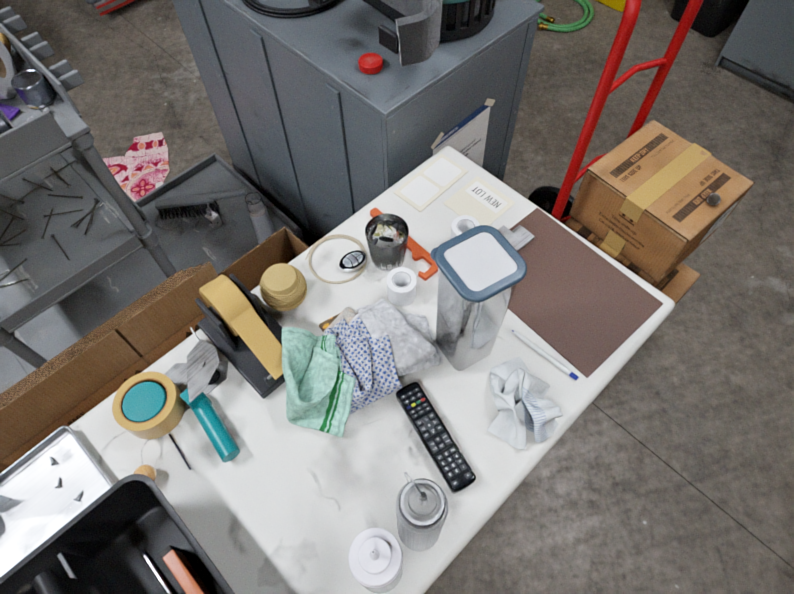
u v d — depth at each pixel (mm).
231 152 2083
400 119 1188
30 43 1162
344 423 915
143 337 1314
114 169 2256
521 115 2398
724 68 2544
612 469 1621
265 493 890
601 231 1373
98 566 829
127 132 2371
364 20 1302
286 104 1460
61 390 1230
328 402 932
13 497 888
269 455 921
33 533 860
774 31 2273
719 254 2010
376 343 957
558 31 2688
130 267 1781
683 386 1751
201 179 1973
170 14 2809
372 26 1290
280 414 957
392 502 880
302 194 1798
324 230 1858
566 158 2264
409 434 936
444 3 1172
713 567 1485
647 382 1759
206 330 1019
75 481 900
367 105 1168
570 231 1155
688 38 2661
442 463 889
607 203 1303
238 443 932
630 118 2381
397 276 1052
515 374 941
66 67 1118
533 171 2229
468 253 786
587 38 2670
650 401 1726
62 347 1636
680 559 1496
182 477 904
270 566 835
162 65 2601
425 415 931
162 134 2357
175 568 795
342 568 832
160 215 1857
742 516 1550
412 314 1034
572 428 1685
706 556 1499
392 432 939
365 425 945
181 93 2497
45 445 924
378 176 1330
